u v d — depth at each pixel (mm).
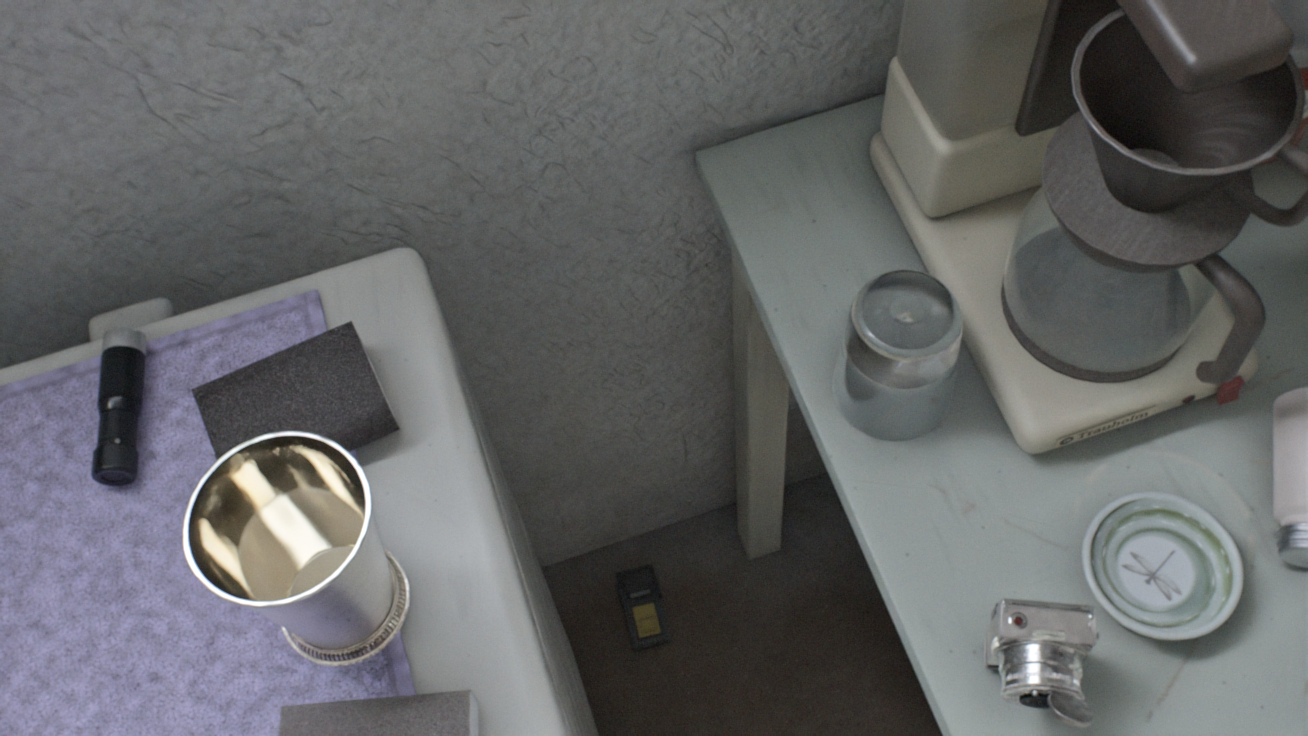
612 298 1209
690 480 1599
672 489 1604
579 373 1302
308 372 800
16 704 741
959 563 875
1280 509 850
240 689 739
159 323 862
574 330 1233
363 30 851
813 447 1636
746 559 1664
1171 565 857
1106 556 861
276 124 895
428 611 758
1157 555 861
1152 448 906
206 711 734
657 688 1594
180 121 865
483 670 741
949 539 883
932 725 1556
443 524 783
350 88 889
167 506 794
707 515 1695
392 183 982
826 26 993
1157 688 830
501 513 813
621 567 1668
